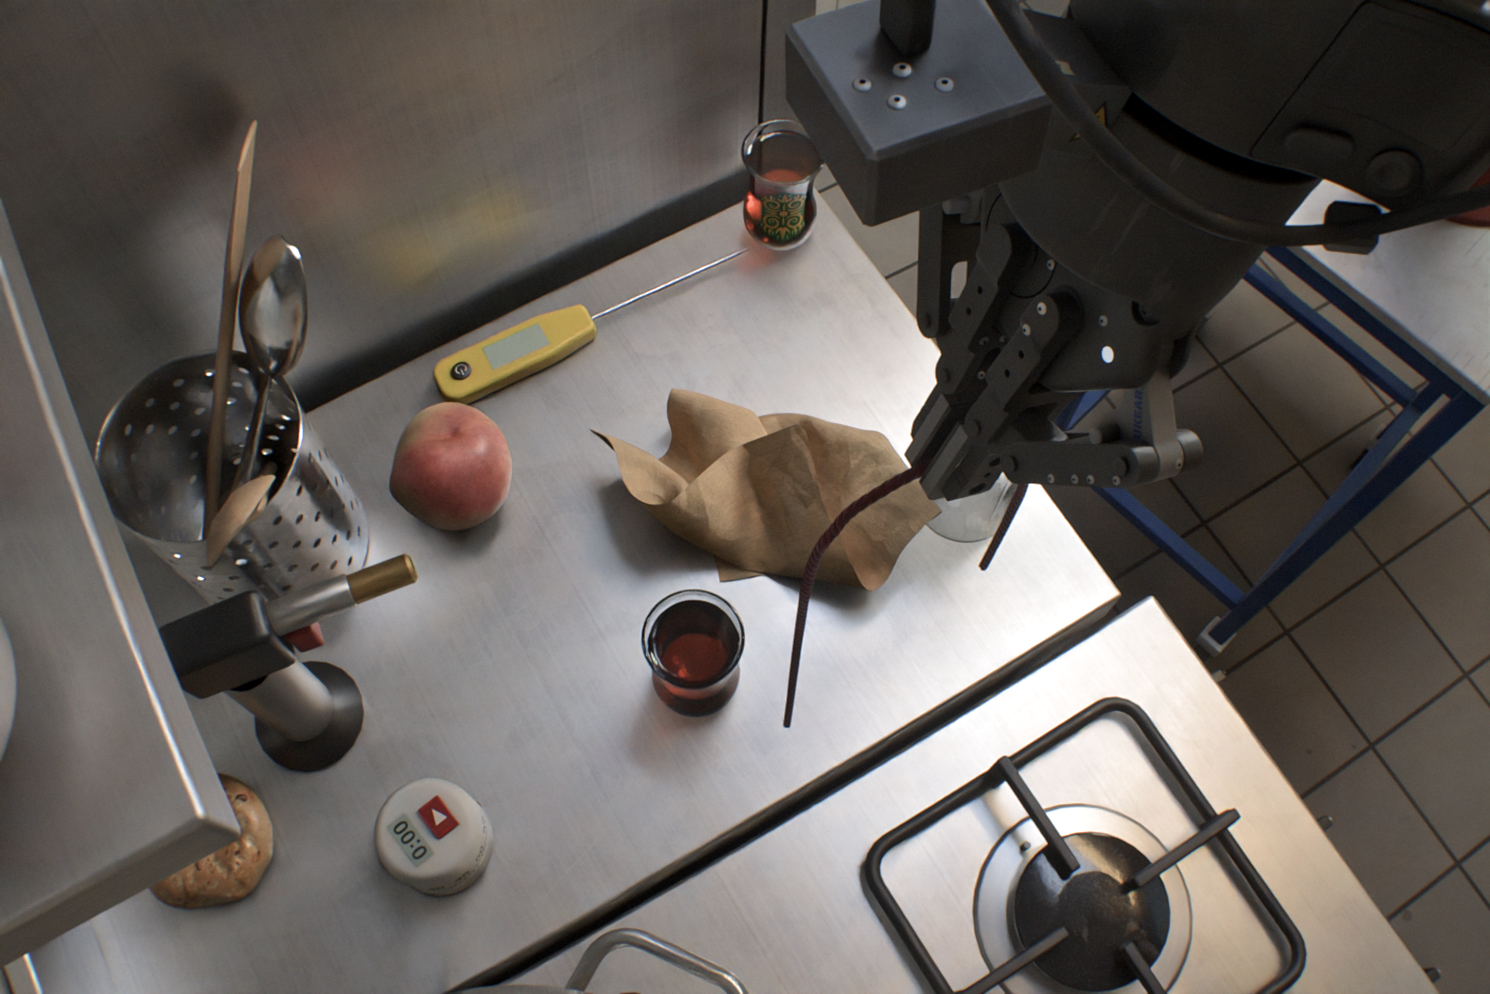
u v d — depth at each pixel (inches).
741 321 35.82
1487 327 41.86
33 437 13.83
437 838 27.89
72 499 13.52
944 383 15.48
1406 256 42.99
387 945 28.74
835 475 32.64
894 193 9.79
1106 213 11.38
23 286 15.43
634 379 34.99
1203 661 66.71
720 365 35.22
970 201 14.81
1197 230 11.21
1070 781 31.53
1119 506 64.29
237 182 23.85
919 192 9.91
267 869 29.36
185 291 28.77
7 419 13.92
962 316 14.64
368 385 34.79
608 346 35.41
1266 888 29.83
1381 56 9.39
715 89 33.46
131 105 23.63
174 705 13.05
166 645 24.66
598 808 30.20
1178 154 10.63
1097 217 11.47
